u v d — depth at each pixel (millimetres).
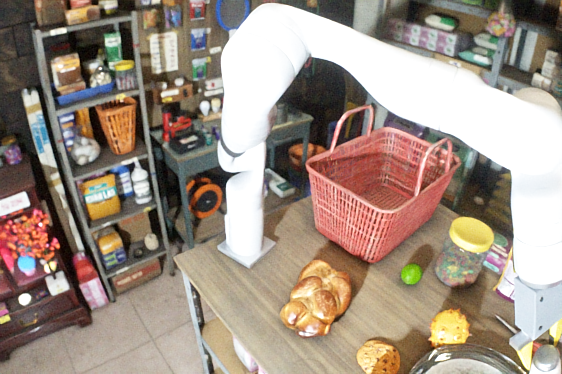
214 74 2113
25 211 1427
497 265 925
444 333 700
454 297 866
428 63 340
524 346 396
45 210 1549
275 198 2493
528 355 410
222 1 1873
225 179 2572
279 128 2117
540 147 278
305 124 2257
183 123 1851
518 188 349
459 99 321
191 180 2387
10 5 1263
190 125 1892
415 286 901
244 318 811
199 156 1867
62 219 1805
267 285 899
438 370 664
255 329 787
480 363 669
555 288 363
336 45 400
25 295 1544
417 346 749
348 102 2714
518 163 300
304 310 768
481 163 2211
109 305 1944
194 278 905
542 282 346
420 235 1072
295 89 2608
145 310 1942
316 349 747
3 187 1336
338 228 990
